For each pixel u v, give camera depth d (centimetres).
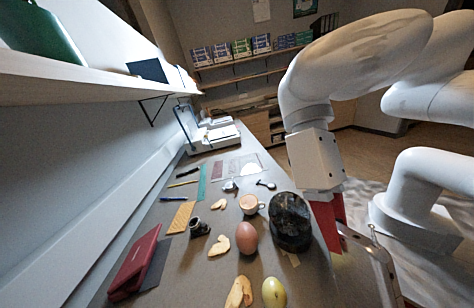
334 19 223.4
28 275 23.0
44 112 32.4
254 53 224.5
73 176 34.2
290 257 30.6
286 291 26.1
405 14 15.7
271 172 60.2
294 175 20.1
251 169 65.3
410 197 36.7
